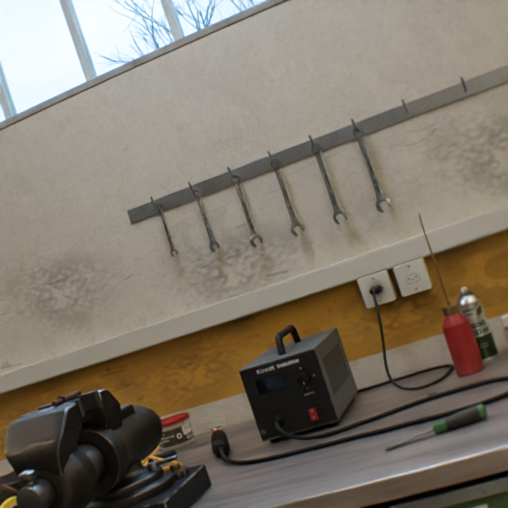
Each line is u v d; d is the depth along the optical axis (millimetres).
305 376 1909
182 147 2418
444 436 1493
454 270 2179
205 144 2393
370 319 2267
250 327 2387
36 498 1362
